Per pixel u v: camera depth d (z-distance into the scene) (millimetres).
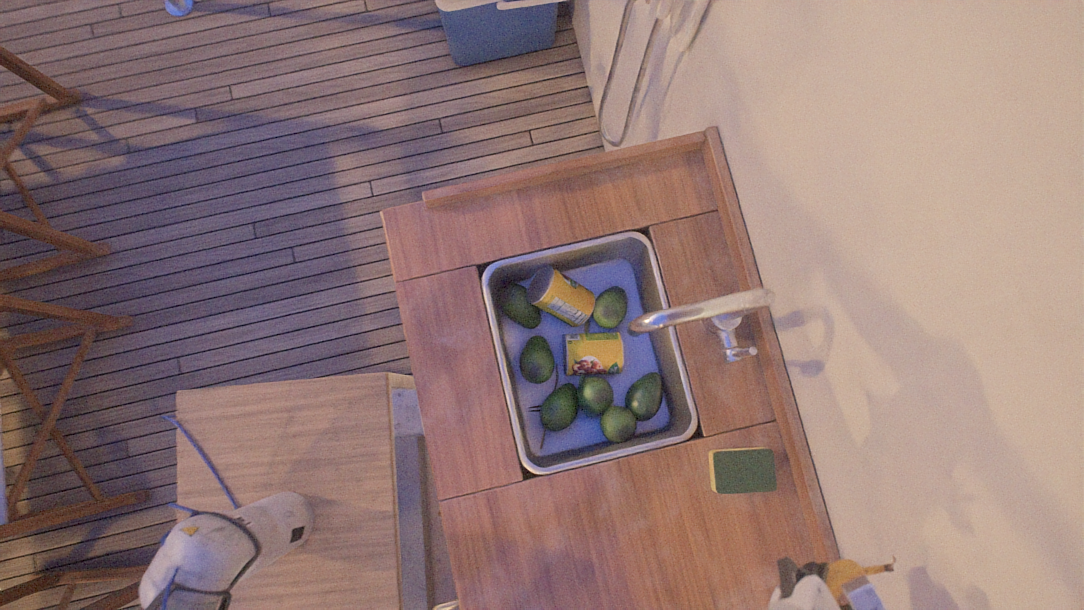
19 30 2085
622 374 1202
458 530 1006
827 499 963
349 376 1093
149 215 1998
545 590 995
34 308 1586
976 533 633
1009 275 518
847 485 887
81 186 2010
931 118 566
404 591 1605
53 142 2030
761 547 1008
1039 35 444
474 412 1034
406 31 2100
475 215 1083
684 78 1169
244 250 1985
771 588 999
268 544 876
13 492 1501
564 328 1213
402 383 1223
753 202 987
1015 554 585
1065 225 457
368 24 2102
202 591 740
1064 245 462
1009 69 474
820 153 762
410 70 2080
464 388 1039
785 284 939
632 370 1203
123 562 1845
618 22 1536
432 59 2086
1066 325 475
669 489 1019
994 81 490
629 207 1088
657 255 1077
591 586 996
